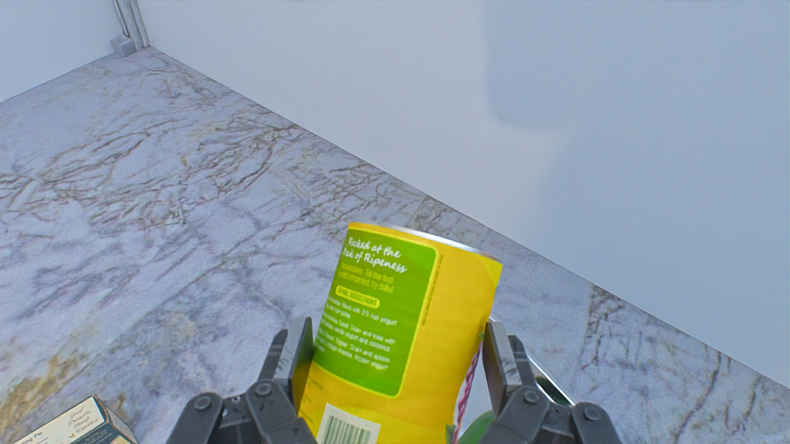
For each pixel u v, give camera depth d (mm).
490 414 486
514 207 666
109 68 862
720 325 600
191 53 863
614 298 664
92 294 573
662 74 452
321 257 649
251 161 752
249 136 789
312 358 200
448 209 736
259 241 654
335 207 711
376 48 622
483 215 711
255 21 716
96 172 699
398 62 616
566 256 671
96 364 521
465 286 186
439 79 598
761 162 453
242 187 714
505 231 707
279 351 179
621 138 515
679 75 445
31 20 749
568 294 659
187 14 796
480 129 612
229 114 819
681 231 547
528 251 701
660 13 422
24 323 541
